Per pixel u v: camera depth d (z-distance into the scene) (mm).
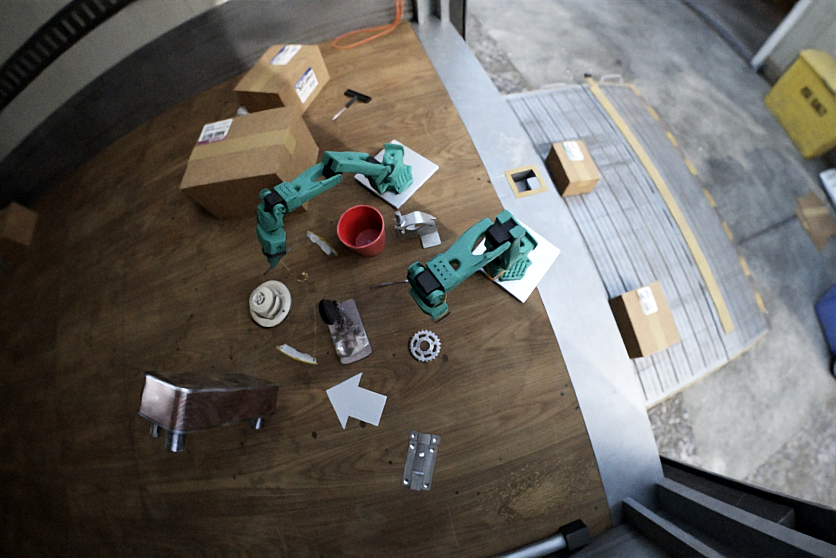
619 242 1253
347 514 578
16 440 625
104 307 759
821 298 1093
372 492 591
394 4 963
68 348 726
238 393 505
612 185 1337
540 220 748
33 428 641
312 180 575
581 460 584
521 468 590
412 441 619
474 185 787
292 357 676
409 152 816
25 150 746
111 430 642
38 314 777
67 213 910
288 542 559
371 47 994
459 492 583
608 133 1430
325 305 574
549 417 617
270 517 577
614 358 642
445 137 838
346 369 672
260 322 690
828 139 1166
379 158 816
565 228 739
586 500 556
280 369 679
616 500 548
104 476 600
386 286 722
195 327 720
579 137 1424
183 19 723
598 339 657
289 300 704
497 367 656
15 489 563
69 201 931
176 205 844
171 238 809
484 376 652
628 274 1210
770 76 1610
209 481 603
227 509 582
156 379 376
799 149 1421
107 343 722
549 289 698
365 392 655
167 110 1010
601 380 630
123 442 632
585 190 1307
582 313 677
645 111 1513
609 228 1273
